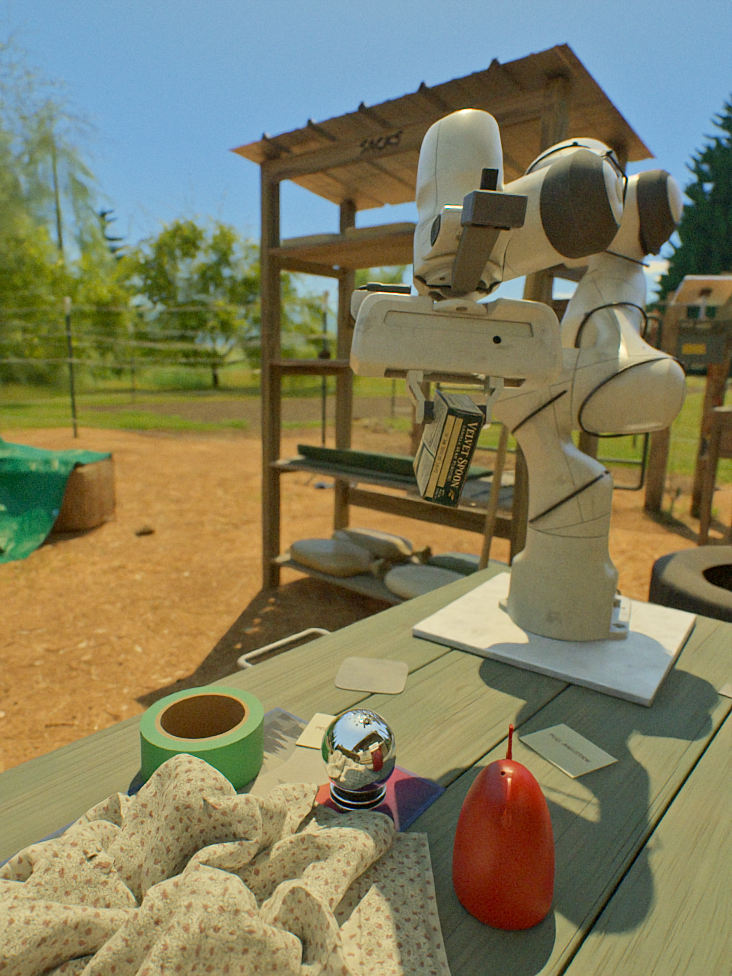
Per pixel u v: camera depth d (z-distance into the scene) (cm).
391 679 77.4
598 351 84.0
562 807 56.3
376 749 52.6
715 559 172.0
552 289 180.8
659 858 51.0
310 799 53.3
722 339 396.6
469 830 44.7
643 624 93.9
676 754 64.6
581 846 51.9
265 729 66.4
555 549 87.3
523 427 87.5
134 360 1732.8
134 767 60.1
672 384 79.2
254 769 58.6
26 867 43.5
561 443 86.5
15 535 322.2
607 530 88.3
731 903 47.1
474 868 44.1
